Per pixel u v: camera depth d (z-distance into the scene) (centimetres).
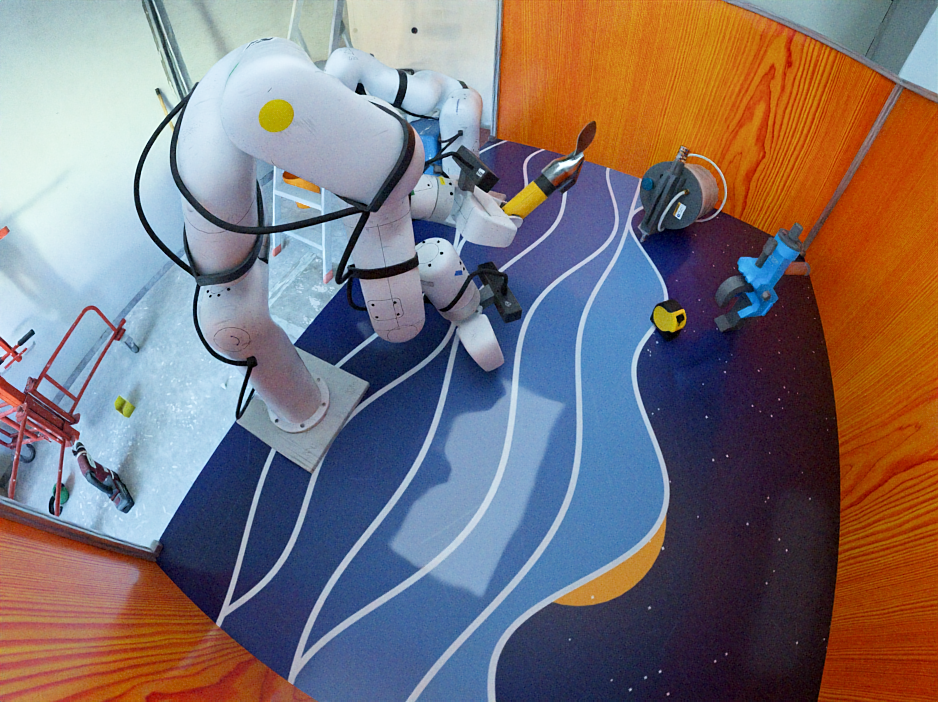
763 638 41.4
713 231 103.4
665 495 58.8
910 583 28.2
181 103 25.3
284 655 42.5
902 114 47.7
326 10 225.8
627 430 66.1
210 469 59.6
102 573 30.9
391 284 45.5
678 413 67.9
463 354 75.3
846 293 72.5
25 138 88.3
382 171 29.7
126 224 169.0
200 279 34.0
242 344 43.5
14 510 22.7
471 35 237.9
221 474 59.2
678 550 53.0
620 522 56.5
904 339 47.1
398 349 75.8
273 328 47.3
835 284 78.8
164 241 202.7
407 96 74.0
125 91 127.7
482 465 62.6
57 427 118.5
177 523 52.8
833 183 79.3
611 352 76.0
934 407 35.6
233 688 29.5
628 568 52.0
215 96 25.1
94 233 149.0
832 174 77.6
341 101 23.5
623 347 76.7
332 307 82.0
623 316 81.6
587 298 84.4
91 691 14.2
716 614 45.6
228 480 58.7
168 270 214.2
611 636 45.7
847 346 68.2
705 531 54.4
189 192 27.3
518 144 129.0
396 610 48.6
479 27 230.0
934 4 60.2
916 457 36.9
